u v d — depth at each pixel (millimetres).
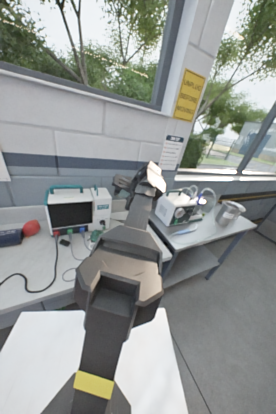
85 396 156
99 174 811
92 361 143
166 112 813
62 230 689
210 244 2165
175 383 361
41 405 303
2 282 486
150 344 418
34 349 370
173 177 1073
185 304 1337
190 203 904
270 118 1333
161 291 139
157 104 825
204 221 1087
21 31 4062
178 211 858
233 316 1316
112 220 902
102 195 714
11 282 496
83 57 5236
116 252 196
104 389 146
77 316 446
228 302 1424
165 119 796
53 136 627
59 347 381
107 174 832
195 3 590
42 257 599
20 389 315
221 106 24493
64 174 731
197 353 1048
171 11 648
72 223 691
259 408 875
